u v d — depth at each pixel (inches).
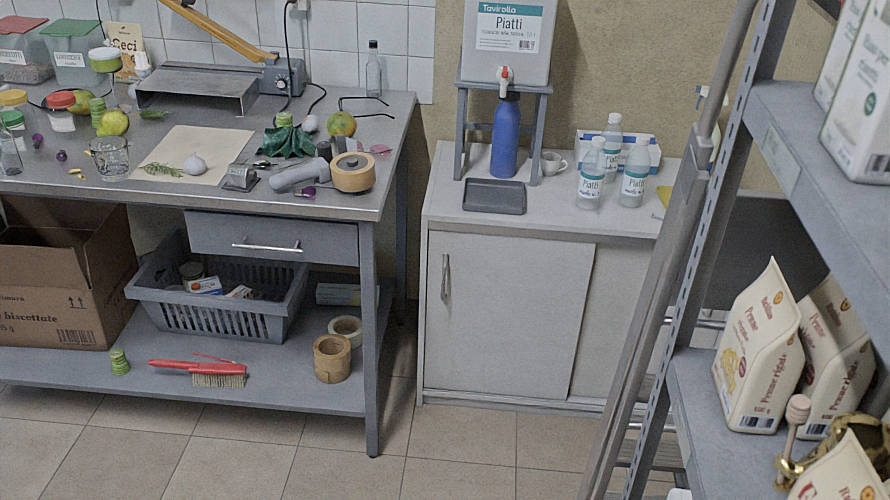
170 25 86.42
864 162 26.81
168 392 83.34
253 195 66.41
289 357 88.82
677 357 45.22
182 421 90.09
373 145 74.05
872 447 32.83
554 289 81.47
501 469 86.10
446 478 84.73
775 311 37.86
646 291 49.31
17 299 83.84
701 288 43.59
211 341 90.58
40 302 84.00
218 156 72.04
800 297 48.88
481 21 72.49
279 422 90.60
